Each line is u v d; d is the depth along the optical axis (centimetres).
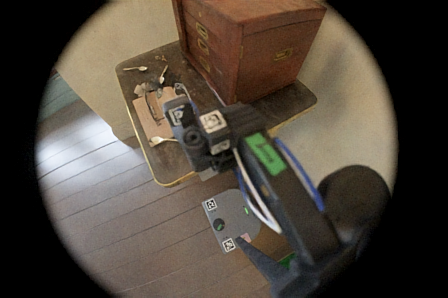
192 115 31.4
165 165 50.4
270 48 42.2
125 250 102.4
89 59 76.0
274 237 105.5
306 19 38.7
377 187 19.8
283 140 100.4
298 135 85.1
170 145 53.4
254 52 40.7
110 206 115.5
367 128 48.0
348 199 19.4
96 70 83.0
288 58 50.0
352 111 51.2
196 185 122.2
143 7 68.3
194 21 52.0
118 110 114.1
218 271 97.2
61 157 133.9
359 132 51.6
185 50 70.8
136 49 84.8
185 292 91.6
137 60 73.9
